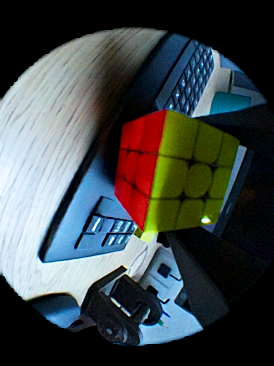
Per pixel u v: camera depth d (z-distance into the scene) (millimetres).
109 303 189
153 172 58
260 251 264
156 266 465
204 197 79
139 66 114
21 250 93
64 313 126
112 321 167
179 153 59
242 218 303
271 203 283
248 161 334
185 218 72
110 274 237
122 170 94
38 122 74
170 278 435
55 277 133
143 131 68
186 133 57
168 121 53
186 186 66
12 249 86
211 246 78
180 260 69
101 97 99
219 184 76
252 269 70
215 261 66
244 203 310
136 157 75
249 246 278
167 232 80
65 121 86
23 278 100
